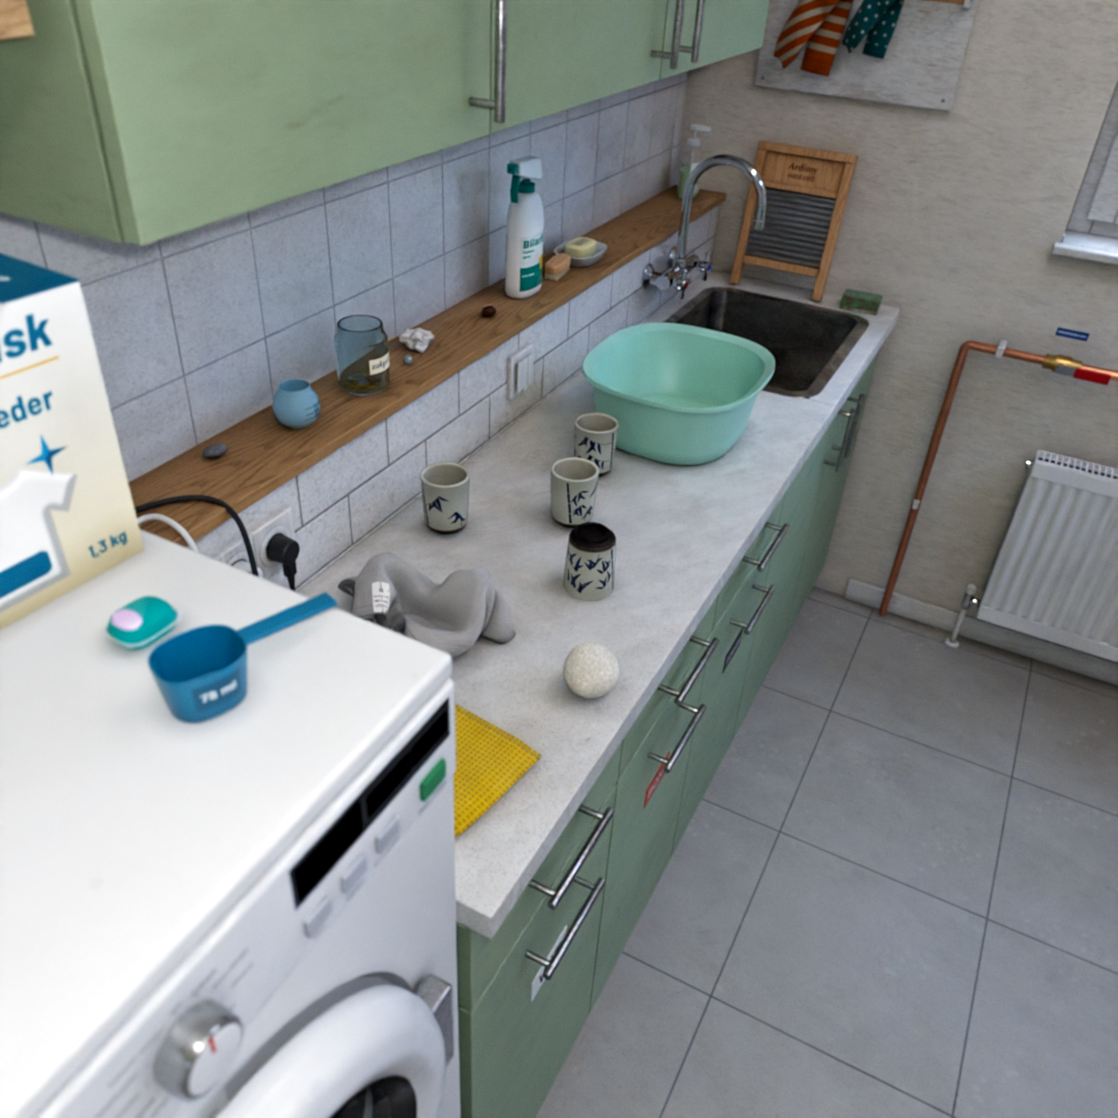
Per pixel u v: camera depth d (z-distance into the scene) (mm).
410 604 1273
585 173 2050
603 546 1325
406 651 695
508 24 1045
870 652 2703
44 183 724
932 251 2323
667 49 1434
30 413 656
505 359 1703
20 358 637
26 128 703
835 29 2140
